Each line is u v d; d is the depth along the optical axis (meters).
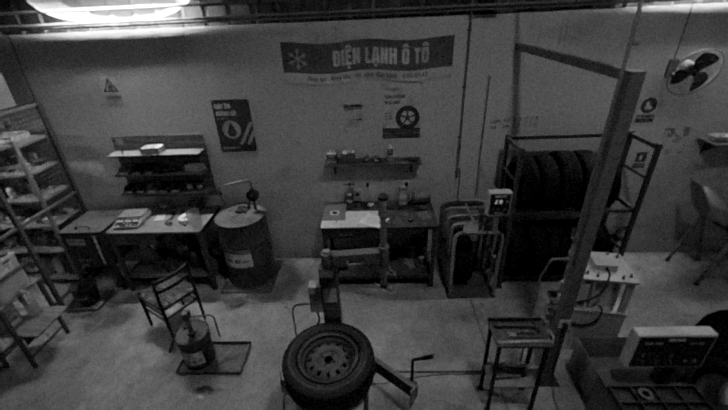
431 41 3.690
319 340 2.679
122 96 4.034
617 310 3.281
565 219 4.259
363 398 2.514
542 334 2.721
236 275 4.370
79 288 4.371
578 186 3.622
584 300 3.239
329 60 3.799
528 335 2.718
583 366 3.009
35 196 4.183
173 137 4.226
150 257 4.611
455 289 4.317
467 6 3.482
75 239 4.219
